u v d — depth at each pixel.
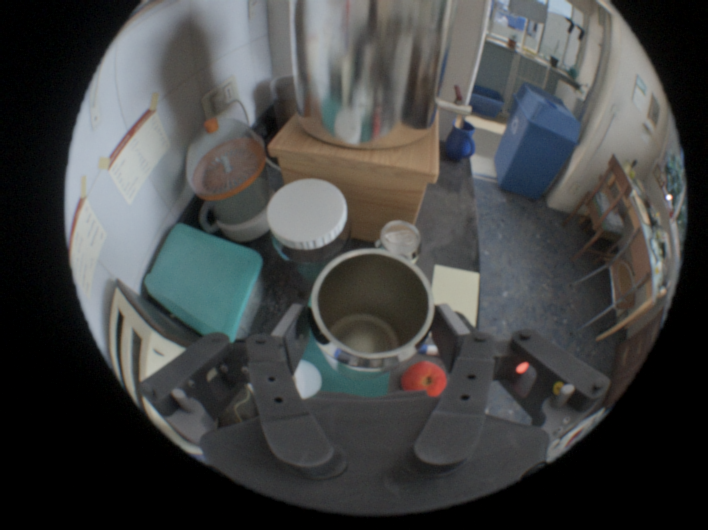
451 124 0.658
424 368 0.277
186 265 0.302
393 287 0.161
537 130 1.378
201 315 0.257
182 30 0.223
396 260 0.126
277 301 0.377
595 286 1.291
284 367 0.054
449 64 0.522
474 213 0.530
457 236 0.488
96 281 0.121
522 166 1.647
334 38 0.208
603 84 0.910
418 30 0.204
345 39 0.207
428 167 0.311
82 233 0.094
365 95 0.259
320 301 0.145
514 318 1.202
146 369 0.103
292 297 0.385
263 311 0.361
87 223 0.114
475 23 0.415
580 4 1.068
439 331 0.104
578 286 1.310
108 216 0.179
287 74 0.616
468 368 0.053
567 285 1.325
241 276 0.308
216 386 0.056
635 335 0.599
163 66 0.227
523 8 1.513
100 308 0.109
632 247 0.719
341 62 0.229
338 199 0.296
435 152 0.333
